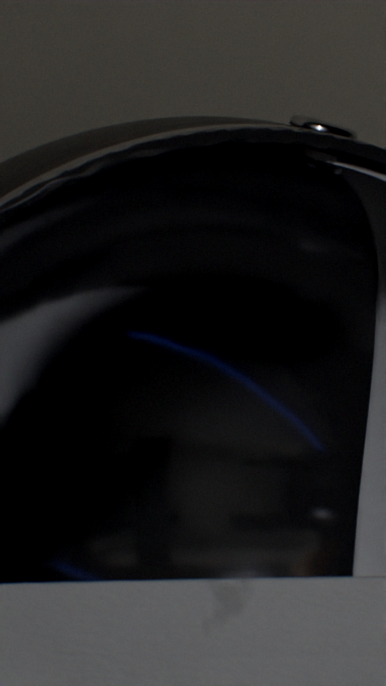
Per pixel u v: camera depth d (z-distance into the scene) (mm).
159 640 85
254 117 182
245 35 181
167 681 81
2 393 176
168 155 161
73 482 182
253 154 161
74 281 174
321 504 184
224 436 184
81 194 165
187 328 180
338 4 183
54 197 163
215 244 174
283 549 184
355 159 148
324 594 92
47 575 180
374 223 165
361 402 181
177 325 180
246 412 184
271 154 161
